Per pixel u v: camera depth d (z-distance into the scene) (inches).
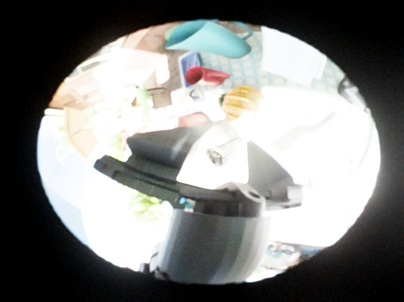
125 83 67.04
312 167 8.05
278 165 2.50
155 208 294.71
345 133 3.32
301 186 1.98
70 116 14.72
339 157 4.71
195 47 3.42
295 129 7.97
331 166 5.83
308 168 8.53
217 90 11.34
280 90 6.51
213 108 13.87
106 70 19.70
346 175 3.34
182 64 10.07
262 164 3.15
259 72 6.30
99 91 49.28
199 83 8.54
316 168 7.63
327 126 4.48
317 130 6.07
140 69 46.65
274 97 7.50
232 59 6.46
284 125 8.67
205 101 13.03
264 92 7.83
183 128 2.13
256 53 4.19
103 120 31.85
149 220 278.57
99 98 72.73
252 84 7.97
